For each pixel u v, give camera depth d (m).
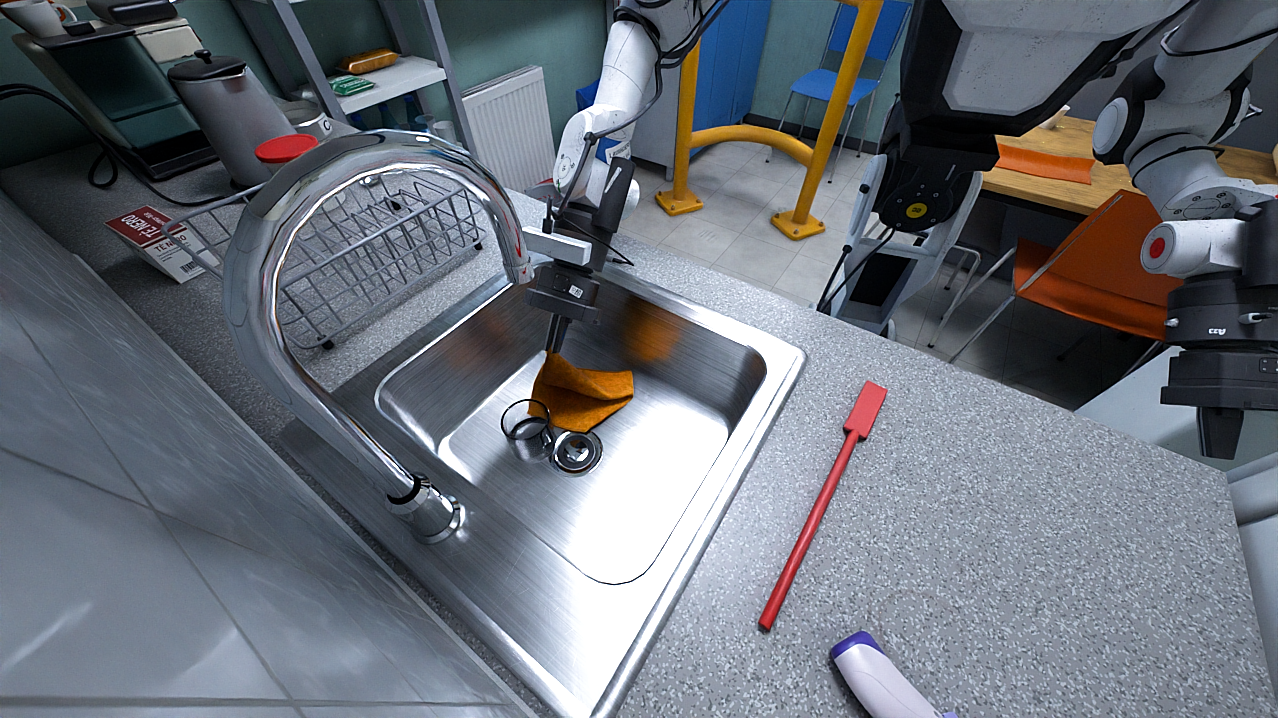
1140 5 0.446
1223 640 0.380
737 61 2.681
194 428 0.320
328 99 1.214
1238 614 0.393
